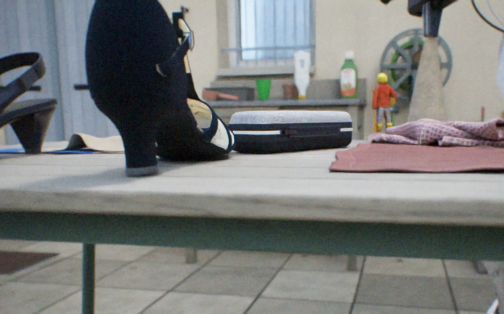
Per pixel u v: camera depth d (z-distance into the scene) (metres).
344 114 0.611
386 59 2.834
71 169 0.385
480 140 0.567
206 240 0.292
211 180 0.307
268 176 0.326
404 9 2.774
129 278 2.425
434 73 0.921
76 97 3.262
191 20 3.026
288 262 2.668
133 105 0.310
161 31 0.314
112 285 2.326
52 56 3.238
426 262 2.641
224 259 2.740
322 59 2.906
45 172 0.365
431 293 2.179
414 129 0.629
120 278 2.427
